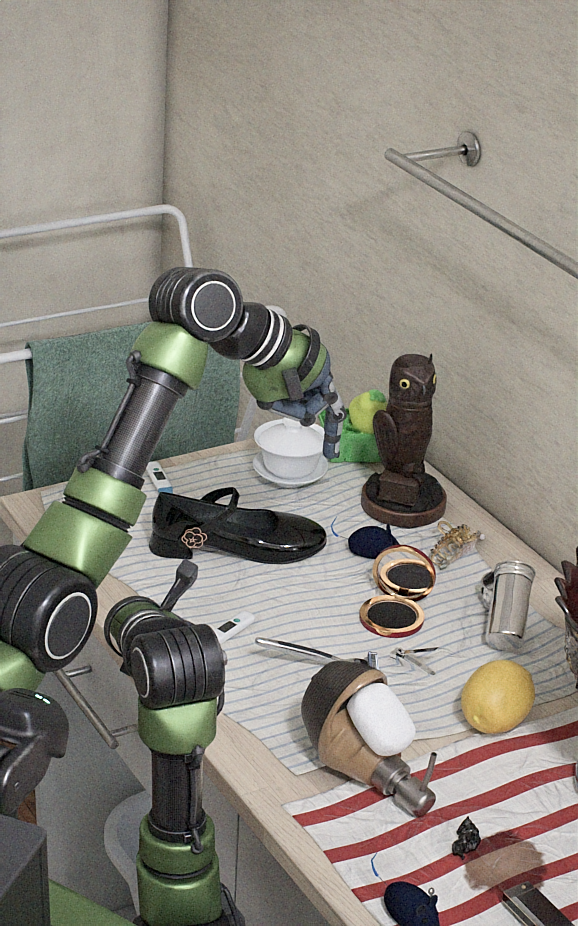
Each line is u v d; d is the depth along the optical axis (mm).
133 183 3015
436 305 2396
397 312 2484
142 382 1787
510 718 1941
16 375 3073
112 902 2778
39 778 1377
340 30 2456
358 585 2216
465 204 2085
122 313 3124
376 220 2481
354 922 1710
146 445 1784
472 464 2400
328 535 2310
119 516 1762
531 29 2089
